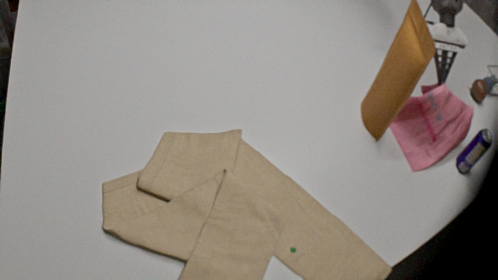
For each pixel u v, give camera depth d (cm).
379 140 63.1
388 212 48.2
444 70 56.3
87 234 55.4
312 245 47.6
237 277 45.6
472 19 93.9
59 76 88.9
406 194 50.0
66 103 81.6
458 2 53.9
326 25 99.0
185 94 82.0
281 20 102.5
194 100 80.3
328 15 103.1
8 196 61.7
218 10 108.3
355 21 99.6
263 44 94.3
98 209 59.6
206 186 60.3
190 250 50.2
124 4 113.2
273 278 44.3
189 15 106.9
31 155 69.9
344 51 88.9
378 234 45.2
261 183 60.6
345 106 73.2
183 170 65.2
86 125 76.2
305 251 46.9
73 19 108.1
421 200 47.4
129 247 53.0
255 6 109.1
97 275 48.7
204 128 73.6
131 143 71.8
